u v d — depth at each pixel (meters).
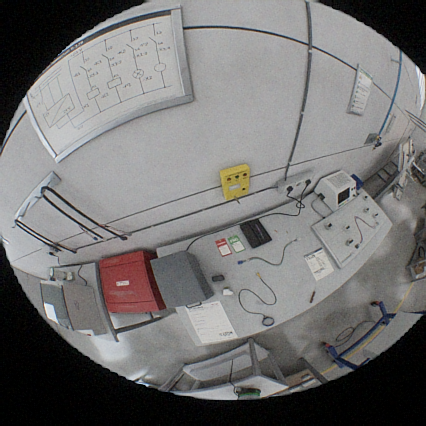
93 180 0.312
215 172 0.522
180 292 0.480
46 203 0.223
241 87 0.287
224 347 0.725
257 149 0.504
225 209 0.773
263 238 0.832
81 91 0.110
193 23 0.086
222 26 0.111
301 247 0.769
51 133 0.121
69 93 0.089
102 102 0.169
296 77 0.285
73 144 0.191
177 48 0.139
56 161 0.179
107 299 0.465
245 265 0.727
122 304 0.469
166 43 0.119
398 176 1.071
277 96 0.338
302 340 0.681
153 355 0.478
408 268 0.796
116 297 0.496
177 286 0.500
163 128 0.311
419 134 2.181
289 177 0.752
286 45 0.177
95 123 0.197
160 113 0.274
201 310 0.541
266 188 0.755
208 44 0.155
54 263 0.467
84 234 0.454
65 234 0.377
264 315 0.507
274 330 0.863
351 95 0.377
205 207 0.684
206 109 0.315
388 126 0.764
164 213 0.597
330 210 0.927
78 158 0.233
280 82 0.295
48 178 0.186
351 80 0.298
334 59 0.210
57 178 0.213
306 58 0.219
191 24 0.088
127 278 0.608
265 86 0.300
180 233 0.810
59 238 0.364
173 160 0.408
